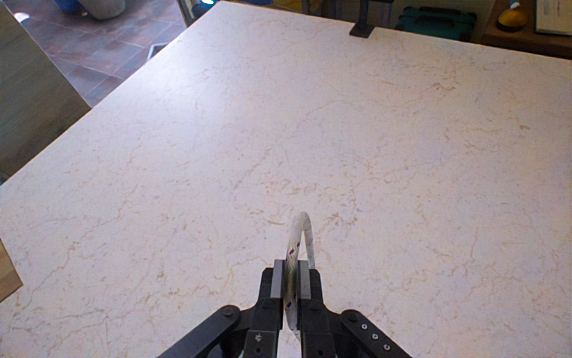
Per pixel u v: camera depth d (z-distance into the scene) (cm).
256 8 112.6
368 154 69.2
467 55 83.7
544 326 46.9
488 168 63.4
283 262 19.0
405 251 56.0
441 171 64.4
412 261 54.8
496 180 61.6
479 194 60.4
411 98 77.3
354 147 70.8
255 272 57.3
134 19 300.3
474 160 64.9
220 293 55.9
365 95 80.0
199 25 111.0
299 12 168.9
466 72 80.0
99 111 90.3
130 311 56.2
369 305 51.6
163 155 77.1
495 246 54.4
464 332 47.8
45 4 347.9
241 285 56.3
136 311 56.0
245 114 81.7
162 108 87.4
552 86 73.6
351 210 62.0
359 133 73.0
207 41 104.3
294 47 95.9
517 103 72.1
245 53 97.5
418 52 87.0
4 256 65.6
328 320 15.2
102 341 53.8
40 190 75.7
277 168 70.3
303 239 59.8
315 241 59.2
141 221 66.8
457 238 56.1
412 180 64.0
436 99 76.0
